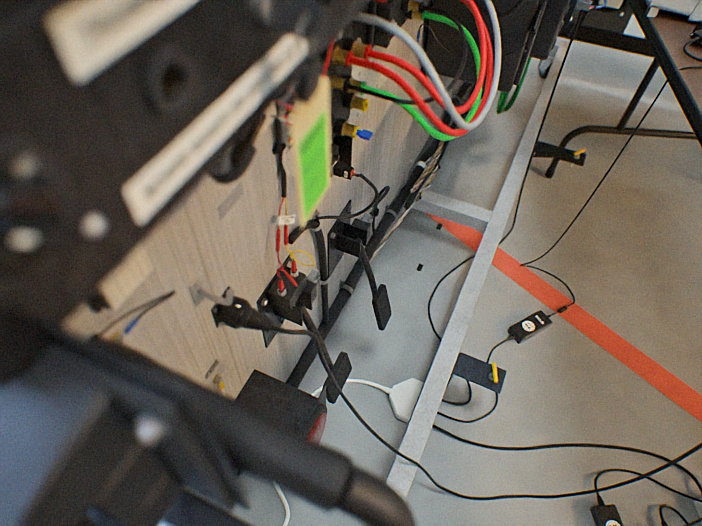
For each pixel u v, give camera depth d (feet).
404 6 2.733
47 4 0.631
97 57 0.724
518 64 3.681
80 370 0.813
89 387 0.807
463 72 3.909
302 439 1.189
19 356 0.791
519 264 5.516
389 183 4.571
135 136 0.851
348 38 2.247
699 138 3.324
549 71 6.781
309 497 1.141
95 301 1.458
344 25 1.473
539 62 7.670
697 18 3.800
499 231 5.020
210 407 1.181
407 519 1.233
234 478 1.084
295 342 3.589
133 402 0.791
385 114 3.655
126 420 0.886
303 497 1.150
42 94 0.670
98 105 0.758
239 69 1.061
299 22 1.016
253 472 1.158
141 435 0.812
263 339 2.955
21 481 0.749
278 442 1.156
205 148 1.042
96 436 0.815
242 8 0.999
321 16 1.001
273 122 2.128
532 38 3.557
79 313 1.459
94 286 0.888
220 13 0.943
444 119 5.795
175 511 1.512
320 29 1.013
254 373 2.971
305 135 1.238
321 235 3.067
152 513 1.113
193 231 1.855
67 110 0.713
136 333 1.753
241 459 1.148
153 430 0.819
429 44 3.841
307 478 1.135
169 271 1.804
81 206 0.797
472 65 3.828
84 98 0.732
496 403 4.525
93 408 0.794
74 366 0.816
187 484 1.229
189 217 1.799
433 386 3.999
